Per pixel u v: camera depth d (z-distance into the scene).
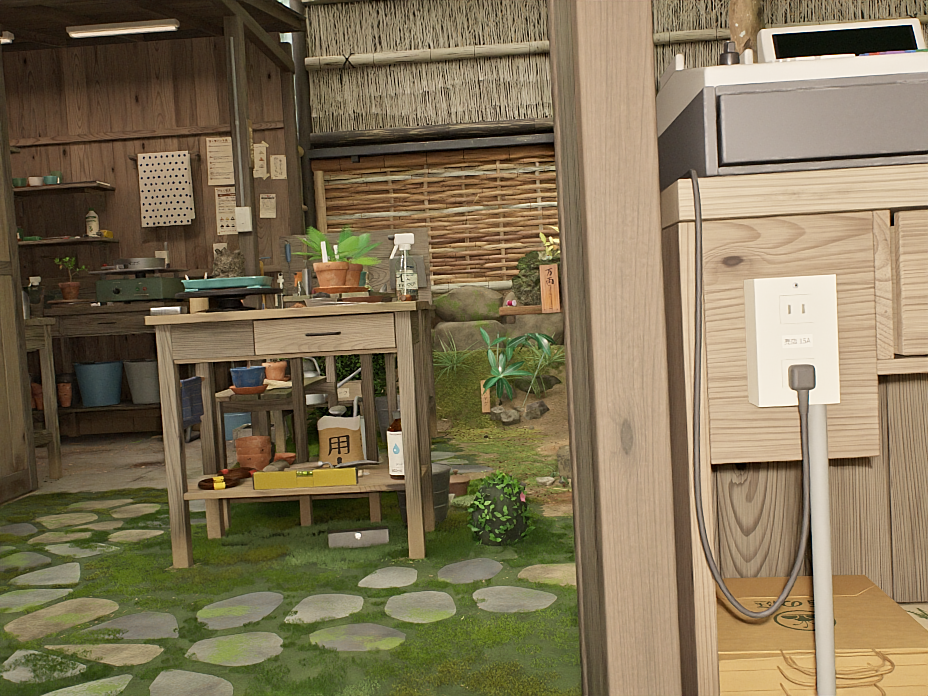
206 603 2.357
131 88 5.885
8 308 3.936
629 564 0.885
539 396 5.456
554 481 3.630
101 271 5.384
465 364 5.794
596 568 1.051
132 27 5.098
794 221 0.896
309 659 1.944
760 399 0.869
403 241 2.901
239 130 4.632
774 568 1.391
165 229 5.926
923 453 1.368
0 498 3.787
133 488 4.016
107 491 3.967
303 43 6.073
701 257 0.860
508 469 3.971
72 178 5.941
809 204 0.876
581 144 0.877
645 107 0.858
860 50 1.124
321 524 3.119
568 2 1.025
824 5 5.891
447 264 6.117
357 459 3.134
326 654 1.966
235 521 3.212
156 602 2.390
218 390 5.970
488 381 5.277
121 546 3.001
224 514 3.139
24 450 4.002
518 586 2.354
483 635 2.025
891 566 1.386
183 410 2.767
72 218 5.957
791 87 0.905
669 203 0.934
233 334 2.654
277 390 3.193
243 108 4.624
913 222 0.874
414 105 6.085
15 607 2.413
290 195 5.806
